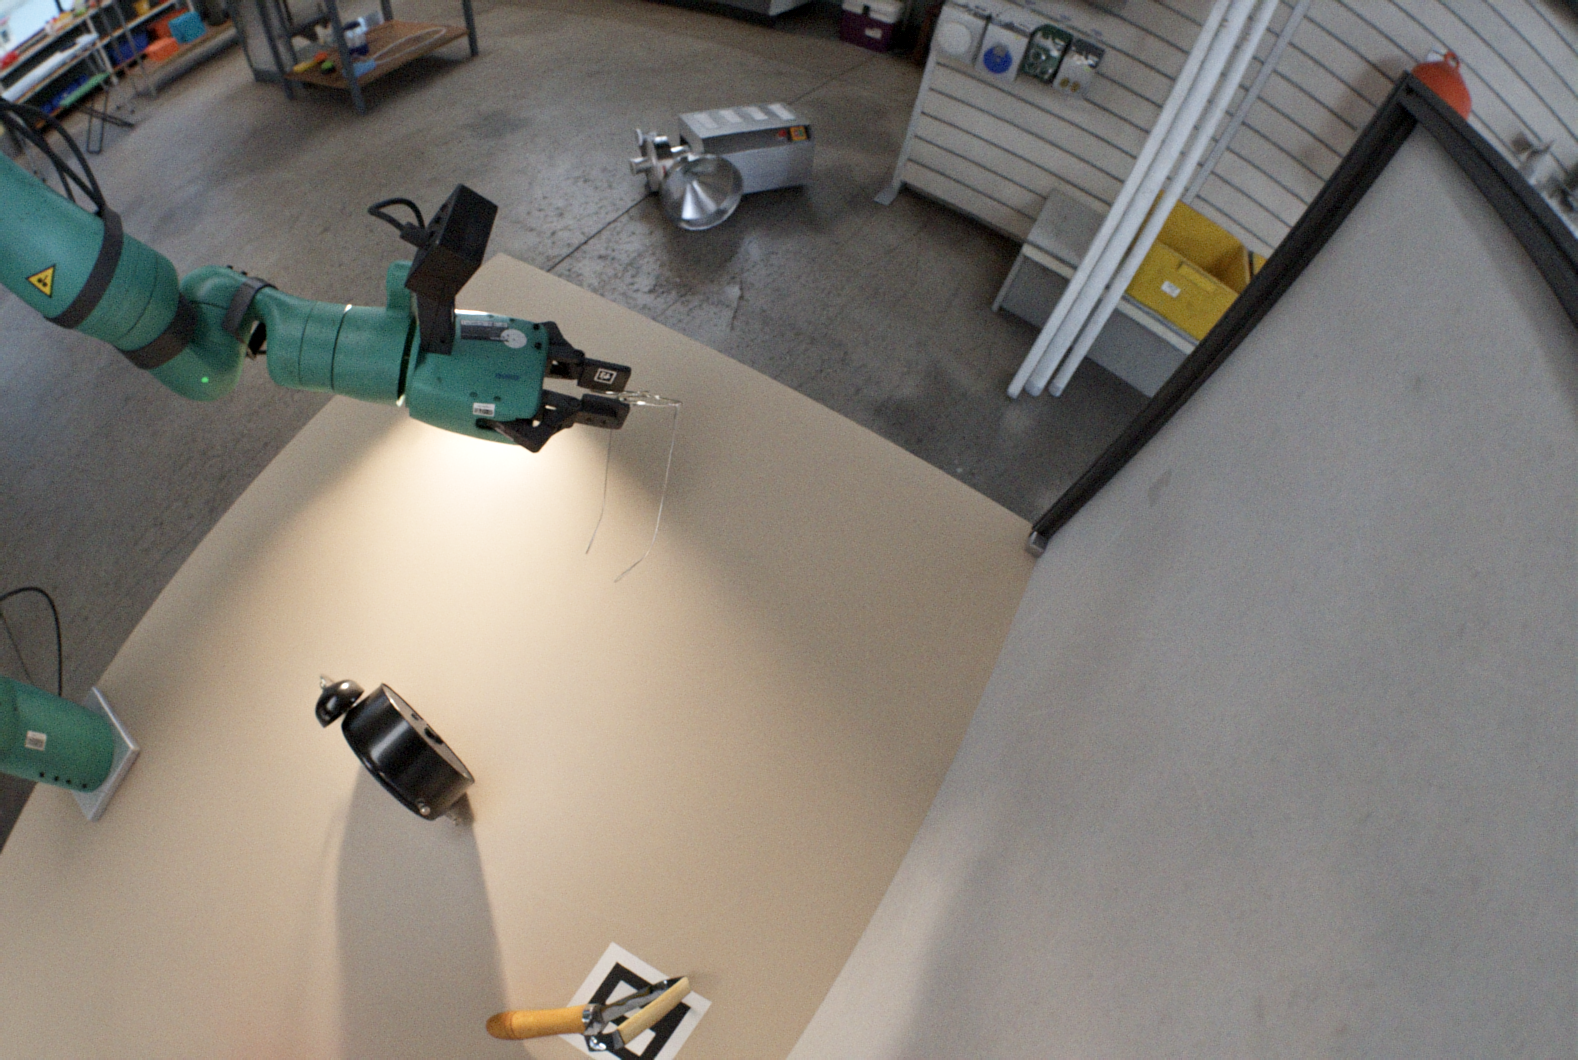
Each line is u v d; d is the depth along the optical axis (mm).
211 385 364
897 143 2338
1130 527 446
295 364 385
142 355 303
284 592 577
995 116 1714
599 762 542
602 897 491
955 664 609
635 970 465
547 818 516
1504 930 58
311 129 2219
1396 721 128
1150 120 1412
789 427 716
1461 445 133
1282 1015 110
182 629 544
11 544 1229
